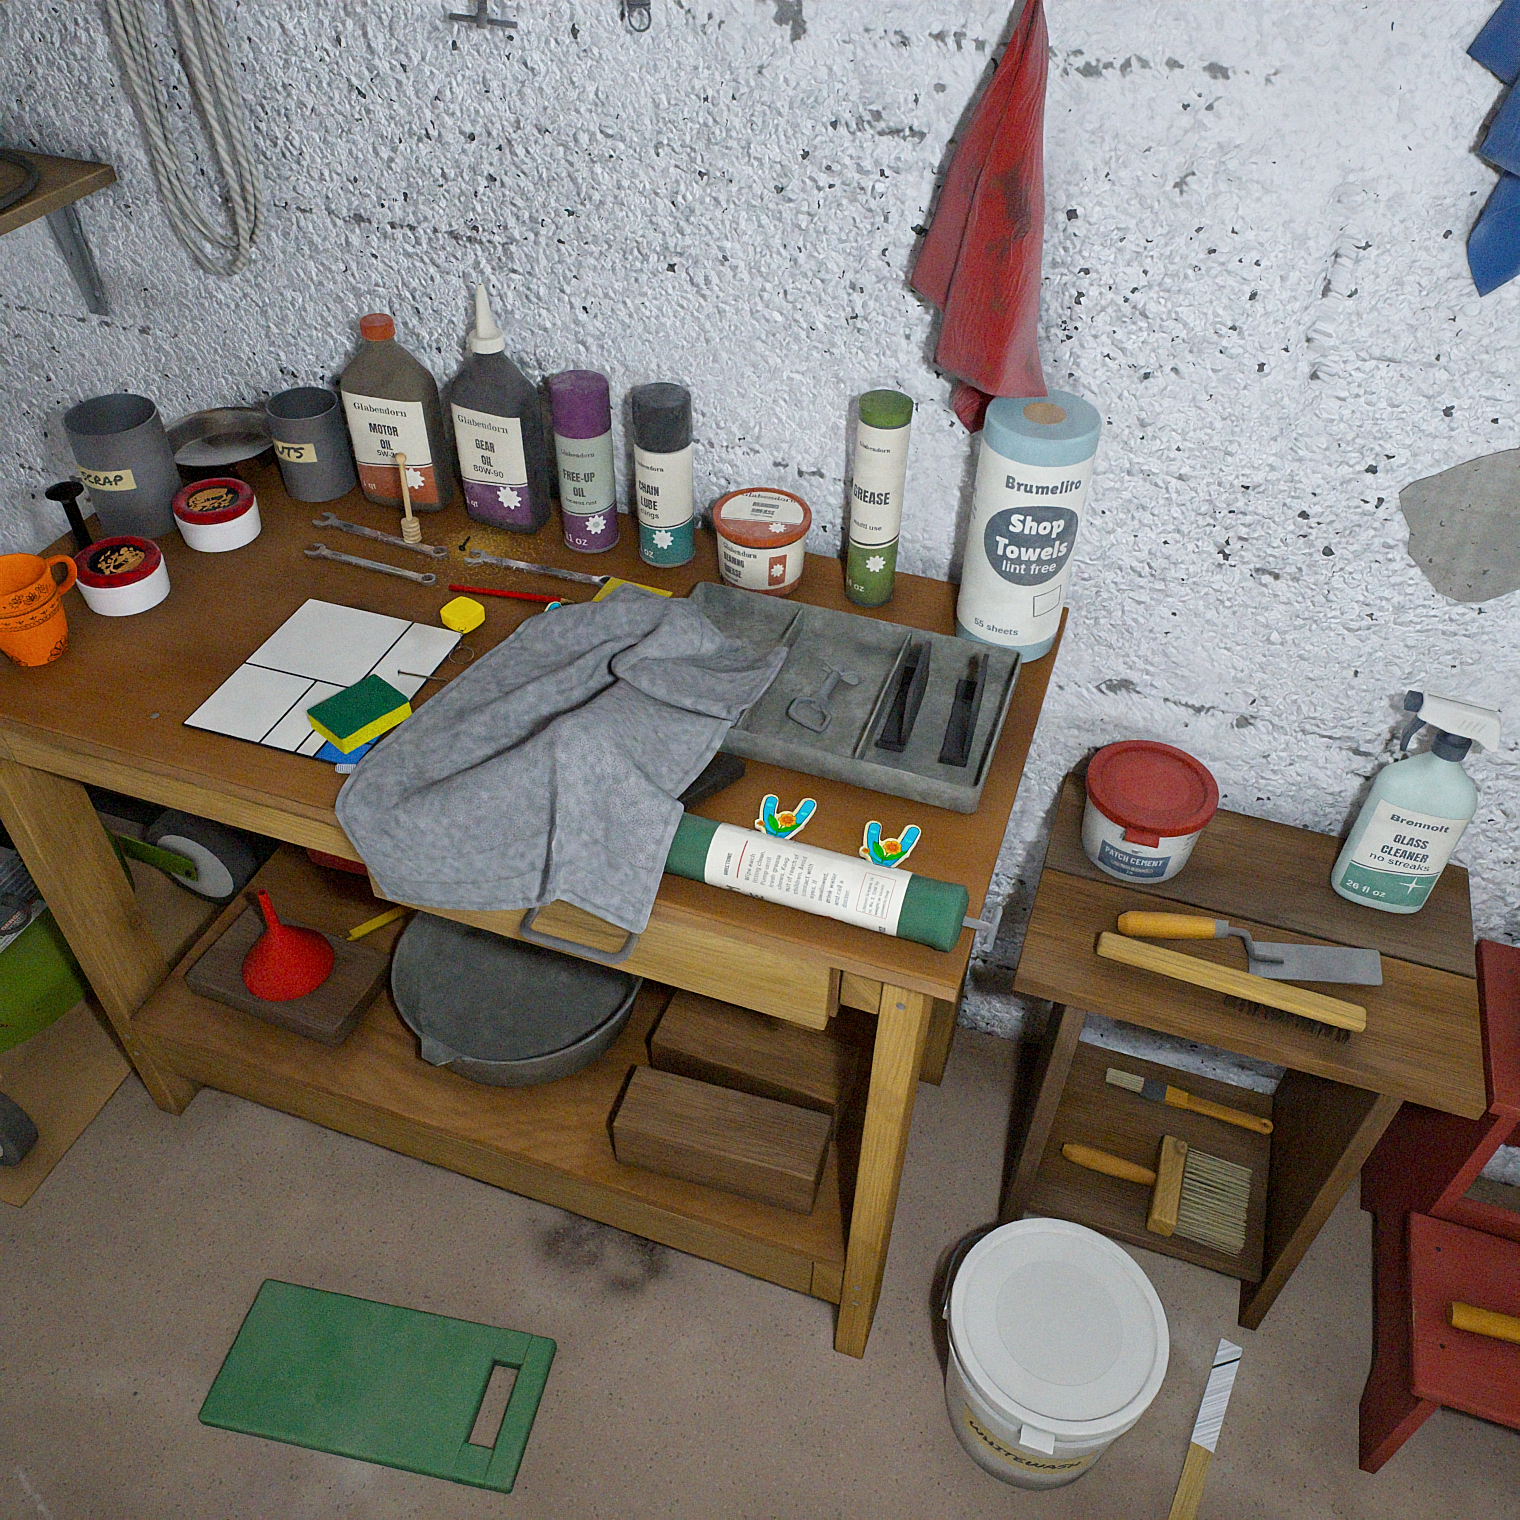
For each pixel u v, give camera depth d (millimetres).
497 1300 1703
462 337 1517
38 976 1900
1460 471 1233
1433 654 1370
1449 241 1113
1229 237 1170
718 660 1354
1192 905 1452
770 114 1234
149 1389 1610
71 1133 1859
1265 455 1288
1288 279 1175
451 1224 1779
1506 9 993
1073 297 1250
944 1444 1584
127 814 2332
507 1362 1625
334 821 1206
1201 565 1394
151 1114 1893
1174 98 1114
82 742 1263
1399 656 1384
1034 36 1053
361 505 1573
